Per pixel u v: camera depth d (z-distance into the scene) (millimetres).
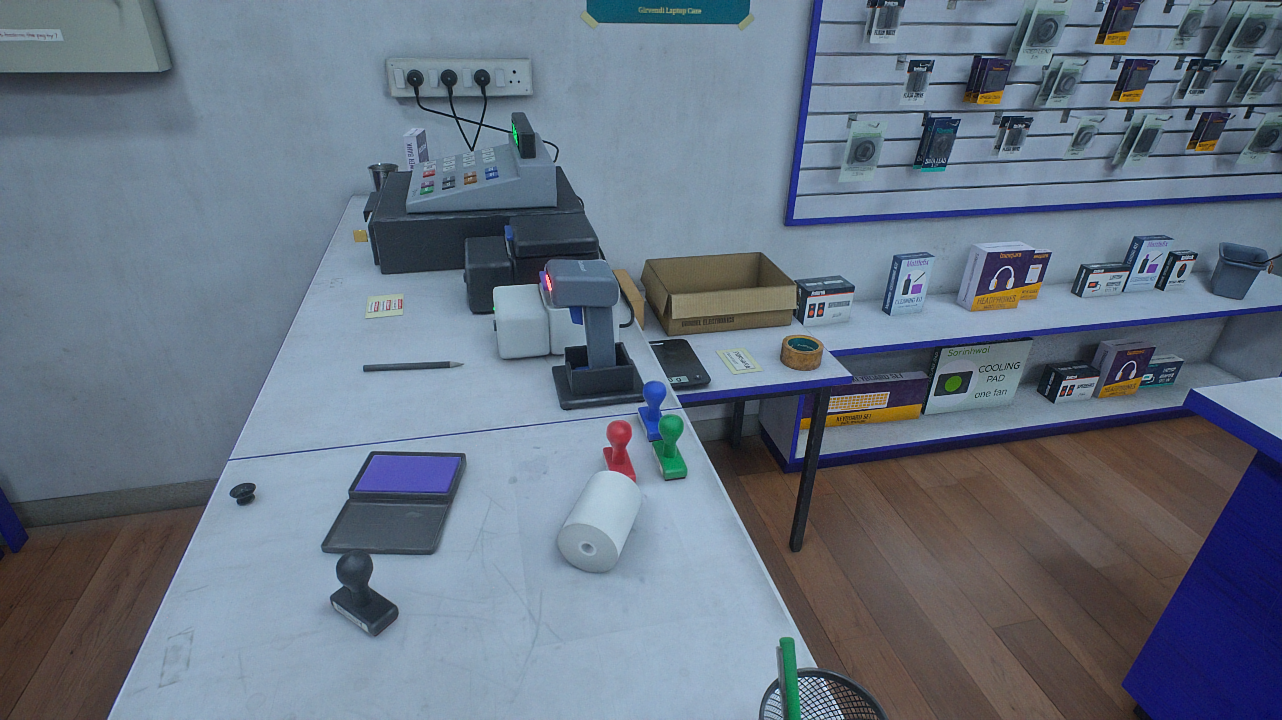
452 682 543
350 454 796
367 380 941
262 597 612
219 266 1723
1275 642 1195
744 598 624
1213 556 1286
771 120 1876
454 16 1578
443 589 625
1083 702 1540
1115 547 1970
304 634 579
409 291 1206
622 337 1071
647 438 837
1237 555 1243
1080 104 2056
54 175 1545
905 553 1930
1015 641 1679
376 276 1262
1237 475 2278
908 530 2012
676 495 746
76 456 1875
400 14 1551
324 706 523
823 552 1926
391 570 643
